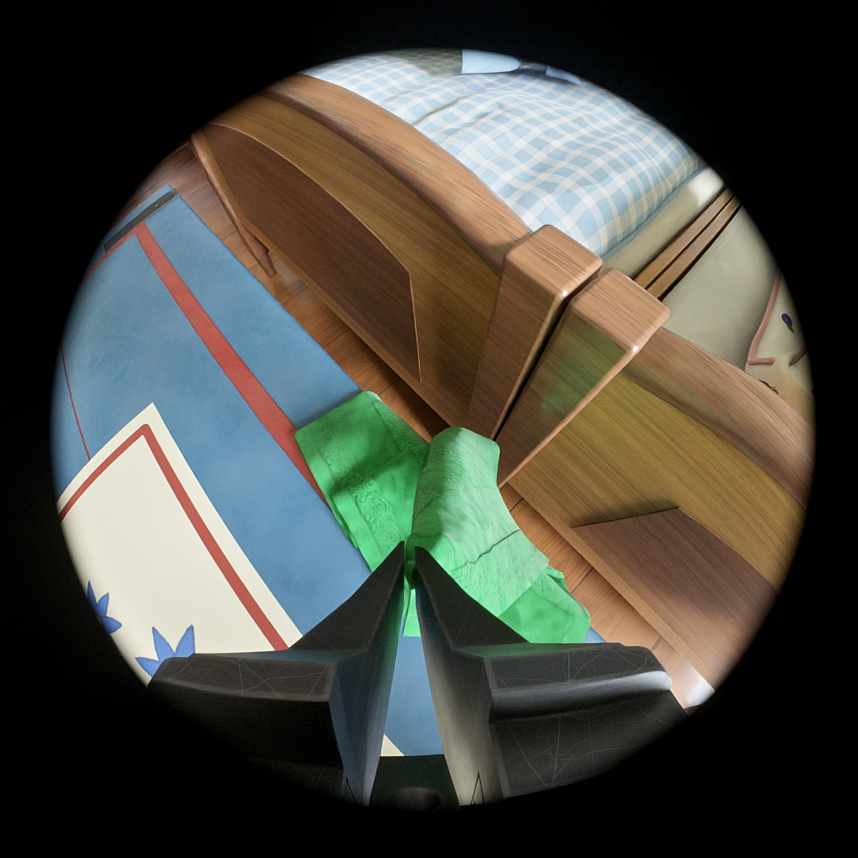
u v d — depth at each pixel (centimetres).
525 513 76.3
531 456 38.7
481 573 13.4
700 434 18.8
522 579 17.4
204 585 21.3
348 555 22.0
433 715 18.7
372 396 26.1
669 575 32.9
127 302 30.2
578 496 38.5
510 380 30.1
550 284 19.1
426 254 28.6
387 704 8.1
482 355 31.1
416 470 22.7
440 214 22.8
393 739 18.2
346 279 48.4
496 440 43.7
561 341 21.5
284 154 34.7
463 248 24.4
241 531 22.6
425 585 8.7
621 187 32.7
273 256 104.8
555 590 21.0
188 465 24.2
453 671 6.1
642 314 18.2
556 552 73.3
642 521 30.4
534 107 37.7
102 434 25.2
